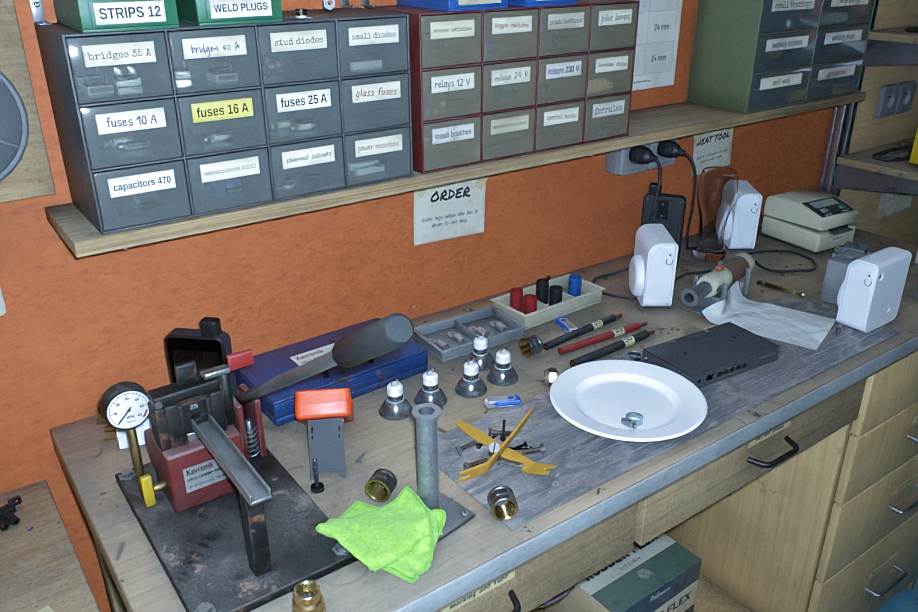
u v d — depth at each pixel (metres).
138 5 0.893
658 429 1.116
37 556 1.029
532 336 1.349
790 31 1.615
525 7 1.210
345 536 0.905
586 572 1.073
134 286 1.171
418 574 0.882
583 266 1.739
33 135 1.002
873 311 1.413
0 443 1.134
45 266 1.089
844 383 1.307
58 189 1.066
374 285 1.426
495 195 1.522
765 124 1.956
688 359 1.278
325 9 1.173
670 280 1.497
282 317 1.337
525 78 1.255
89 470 1.063
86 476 1.051
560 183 1.612
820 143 2.132
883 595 1.751
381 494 1.010
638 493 1.047
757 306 1.530
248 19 0.972
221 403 0.963
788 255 1.784
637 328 1.438
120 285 1.158
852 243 1.630
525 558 0.947
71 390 1.168
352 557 0.900
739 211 1.770
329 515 0.980
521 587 0.995
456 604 0.929
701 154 1.847
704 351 1.304
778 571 1.670
